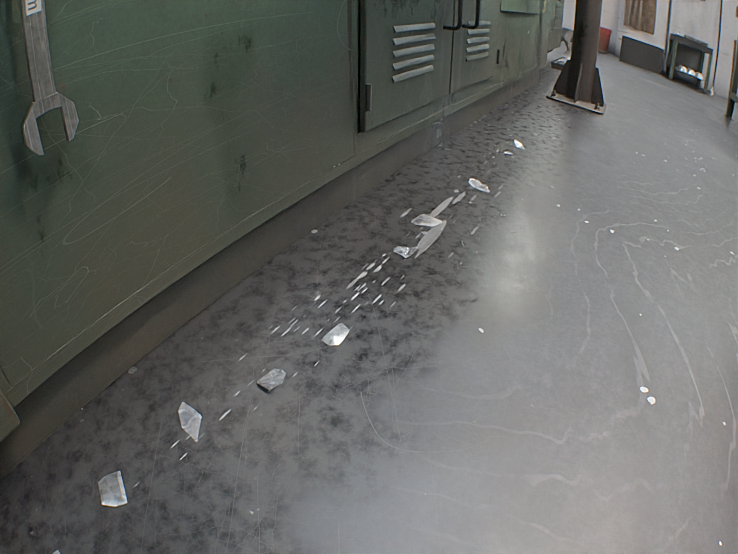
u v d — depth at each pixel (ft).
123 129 1.160
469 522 1.133
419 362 1.636
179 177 1.426
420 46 2.408
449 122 3.439
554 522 1.102
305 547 1.080
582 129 4.077
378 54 2.087
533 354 1.654
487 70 3.524
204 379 1.556
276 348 1.689
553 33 7.243
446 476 1.262
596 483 1.188
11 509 1.011
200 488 1.208
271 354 1.664
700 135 4.864
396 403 1.489
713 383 1.451
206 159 1.501
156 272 1.481
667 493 1.105
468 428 1.400
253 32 1.431
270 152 1.776
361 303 1.897
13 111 0.817
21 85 0.806
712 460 1.162
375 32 1.990
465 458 1.310
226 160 1.587
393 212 2.509
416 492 1.222
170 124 1.307
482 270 2.084
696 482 1.109
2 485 1.073
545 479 1.225
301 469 1.285
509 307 1.875
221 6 1.258
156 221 1.407
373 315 1.839
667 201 2.840
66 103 0.886
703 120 5.914
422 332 1.760
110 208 1.225
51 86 0.828
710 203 2.915
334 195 2.417
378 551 1.074
